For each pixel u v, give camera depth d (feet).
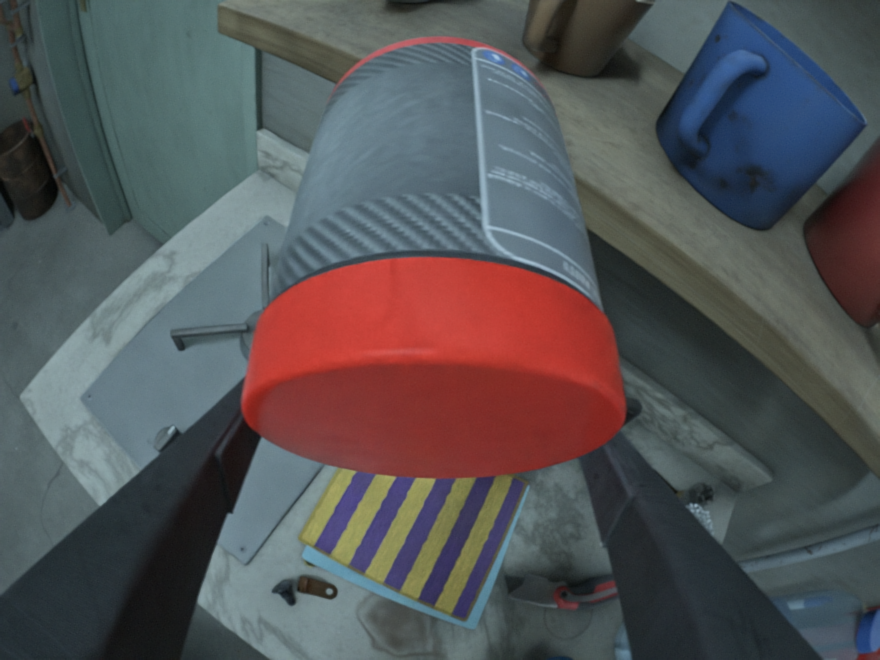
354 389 0.227
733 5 0.484
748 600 0.176
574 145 0.573
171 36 2.209
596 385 0.225
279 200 1.944
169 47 2.297
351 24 0.621
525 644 1.301
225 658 3.095
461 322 0.205
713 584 0.191
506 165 0.274
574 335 0.226
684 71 0.877
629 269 1.392
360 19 0.636
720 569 0.201
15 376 3.651
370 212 0.249
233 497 0.275
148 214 4.566
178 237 1.736
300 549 1.312
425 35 0.645
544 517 1.544
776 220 0.594
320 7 0.639
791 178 0.500
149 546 0.170
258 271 1.726
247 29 0.620
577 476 1.648
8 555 2.729
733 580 0.192
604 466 0.316
